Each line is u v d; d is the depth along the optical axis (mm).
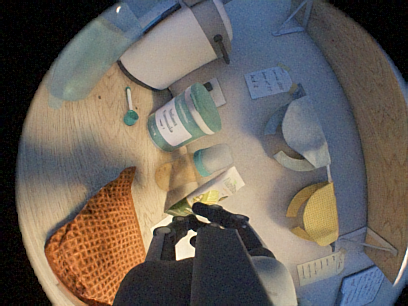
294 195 369
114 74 176
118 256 131
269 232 415
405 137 103
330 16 106
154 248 76
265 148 372
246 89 350
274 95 330
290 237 395
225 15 139
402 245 122
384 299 247
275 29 259
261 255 59
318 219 298
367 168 263
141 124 255
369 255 262
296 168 335
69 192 99
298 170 335
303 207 366
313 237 285
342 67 199
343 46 146
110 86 171
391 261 150
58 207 81
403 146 114
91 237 101
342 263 340
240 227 92
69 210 95
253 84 338
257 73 326
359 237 308
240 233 85
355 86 194
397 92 82
